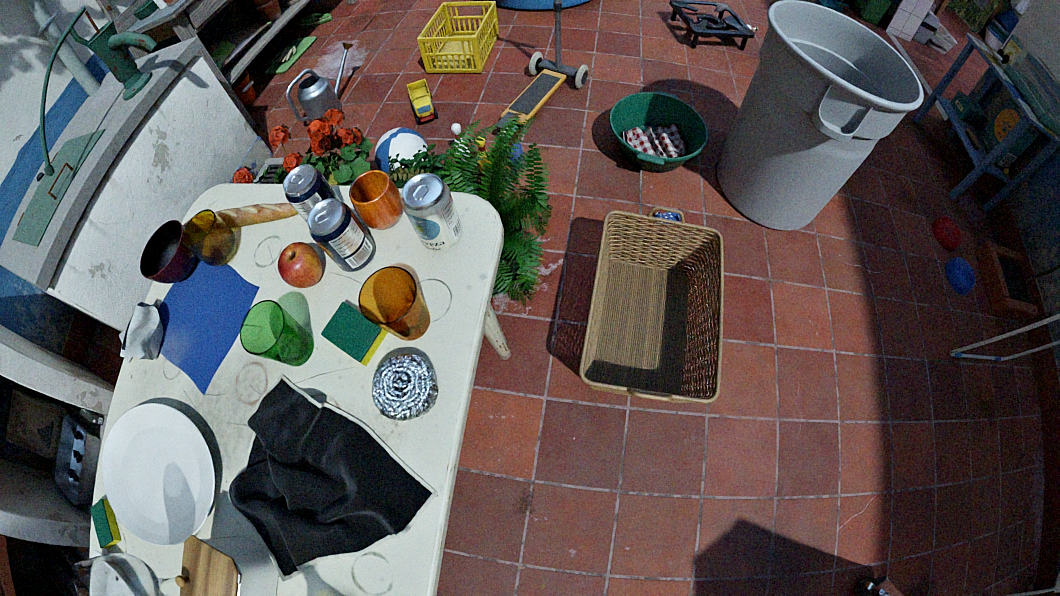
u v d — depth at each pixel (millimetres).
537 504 1047
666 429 1132
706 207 1469
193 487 417
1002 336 886
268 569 363
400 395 455
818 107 883
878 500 985
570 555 983
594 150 1592
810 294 1310
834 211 1473
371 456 455
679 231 1182
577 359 1229
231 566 308
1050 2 653
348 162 1025
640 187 1509
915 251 1392
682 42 1974
